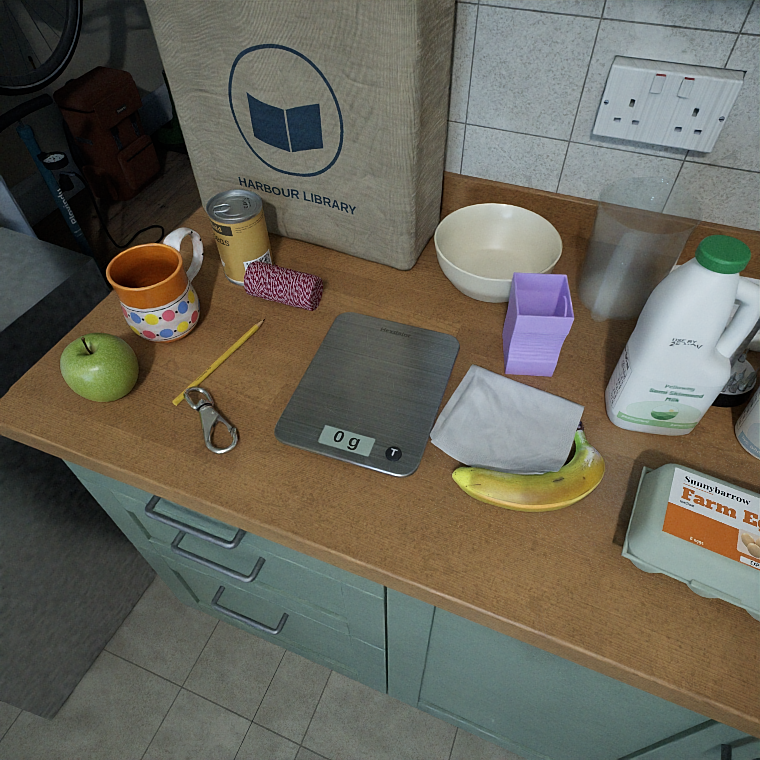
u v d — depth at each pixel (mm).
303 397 669
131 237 2407
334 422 645
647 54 691
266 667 1338
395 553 565
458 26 746
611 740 823
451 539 573
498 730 1047
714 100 676
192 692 1307
